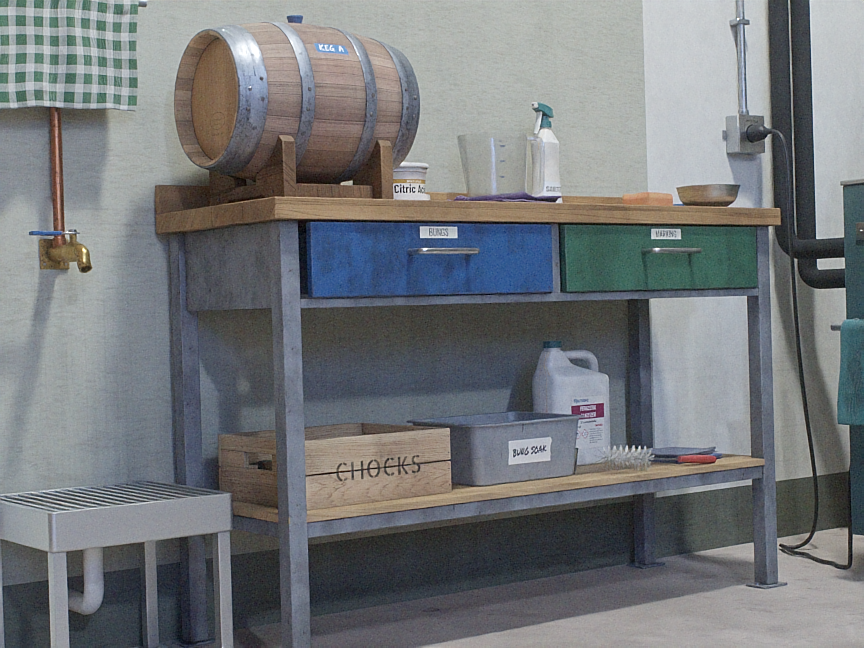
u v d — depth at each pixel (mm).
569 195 3819
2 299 2948
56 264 3009
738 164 4187
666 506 4010
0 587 2881
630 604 3392
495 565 3667
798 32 4217
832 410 4414
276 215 2742
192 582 3102
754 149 4151
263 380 3291
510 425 3178
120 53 3011
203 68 3021
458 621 3264
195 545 3107
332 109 2948
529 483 3182
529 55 3745
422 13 3553
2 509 2783
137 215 3119
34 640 2980
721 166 4147
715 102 4136
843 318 4447
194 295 3071
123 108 3016
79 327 3042
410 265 2926
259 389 3285
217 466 3223
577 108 3837
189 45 3006
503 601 3471
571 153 3824
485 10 3665
